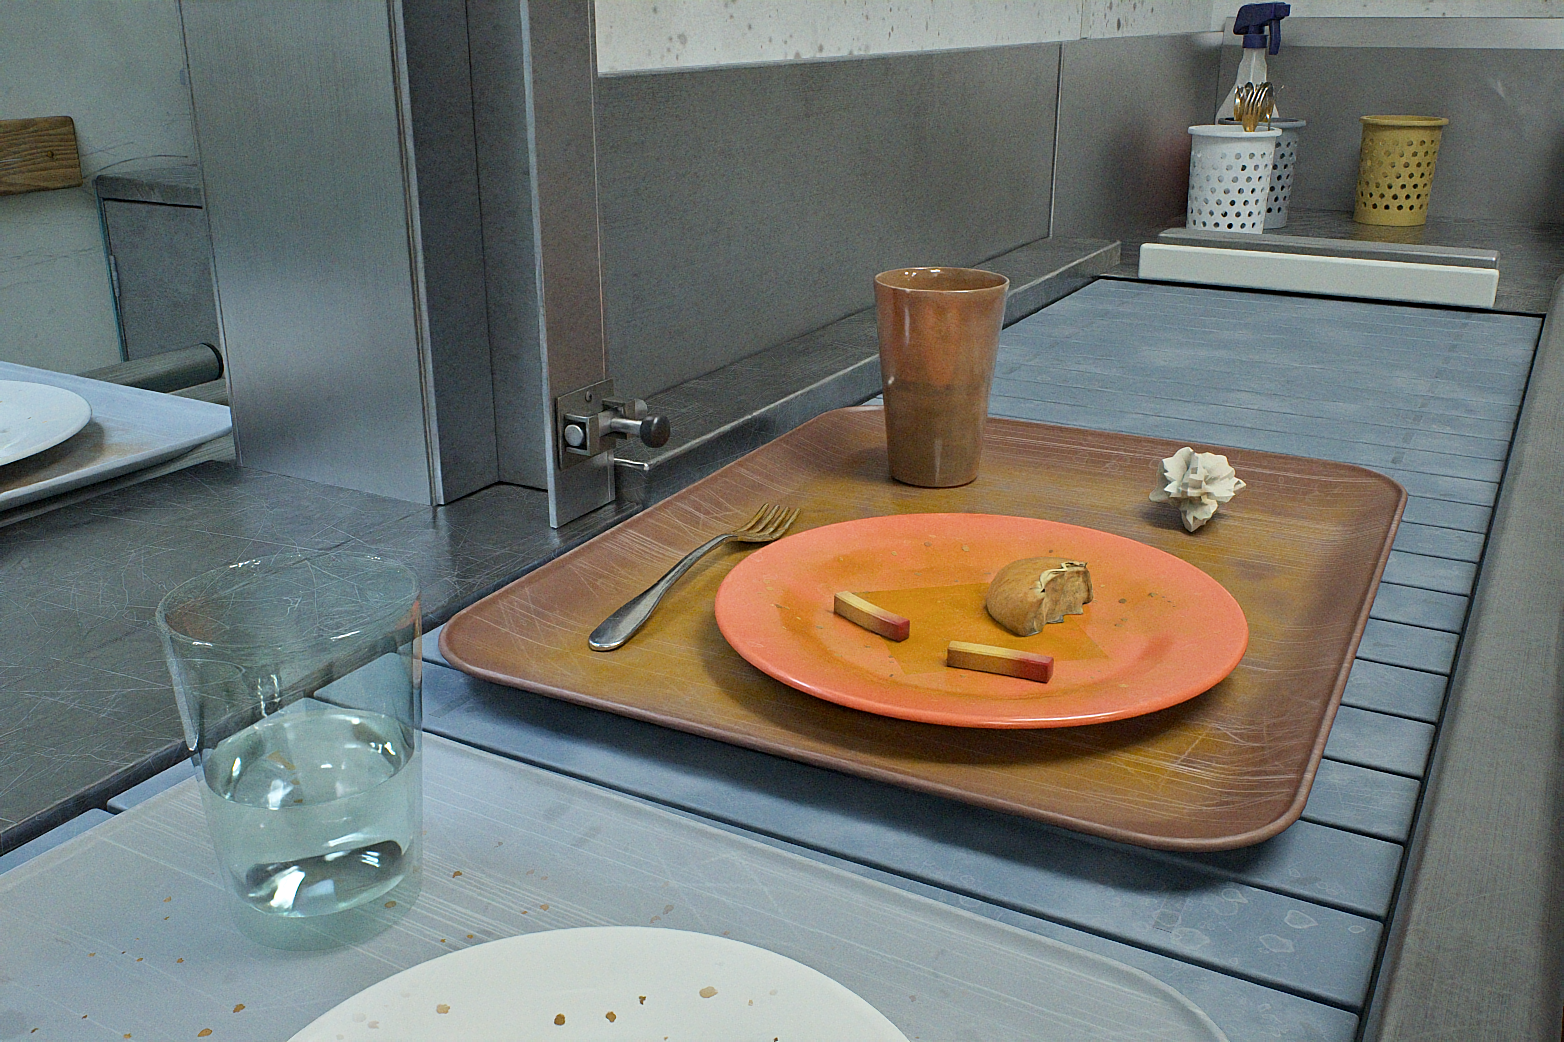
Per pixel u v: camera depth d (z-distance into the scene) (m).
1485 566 0.675
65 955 0.429
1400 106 2.054
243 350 0.845
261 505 0.809
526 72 0.693
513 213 0.783
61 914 0.440
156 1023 0.401
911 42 1.258
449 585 0.697
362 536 0.762
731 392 0.952
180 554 0.737
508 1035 0.382
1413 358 1.162
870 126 1.168
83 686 0.595
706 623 0.659
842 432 0.926
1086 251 1.492
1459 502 0.831
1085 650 0.613
